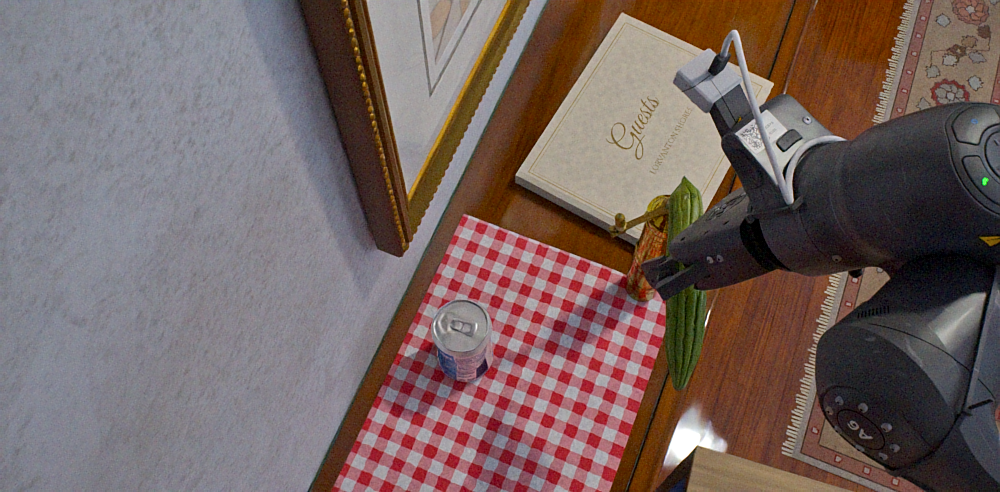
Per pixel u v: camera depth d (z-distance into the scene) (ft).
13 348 1.479
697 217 2.668
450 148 3.218
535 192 3.998
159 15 1.540
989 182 1.585
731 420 6.099
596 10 4.448
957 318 1.671
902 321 1.677
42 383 1.591
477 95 3.314
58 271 1.523
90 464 1.847
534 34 4.387
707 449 4.046
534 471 3.484
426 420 3.566
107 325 1.727
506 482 3.466
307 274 2.658
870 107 7.144
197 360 2.157
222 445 2.493
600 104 4.115
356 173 2.646
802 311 6.426
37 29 1.280
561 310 3.759
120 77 1.499
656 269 2.587
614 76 4.179
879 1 7.586
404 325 3.764
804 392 6.173
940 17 7.494
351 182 2.738
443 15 2.779
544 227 3.954
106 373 1.784
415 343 3.698
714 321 6.394
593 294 3.789
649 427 3.592
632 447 3.555
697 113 4.096
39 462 1.667
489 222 3.963
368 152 2.487
